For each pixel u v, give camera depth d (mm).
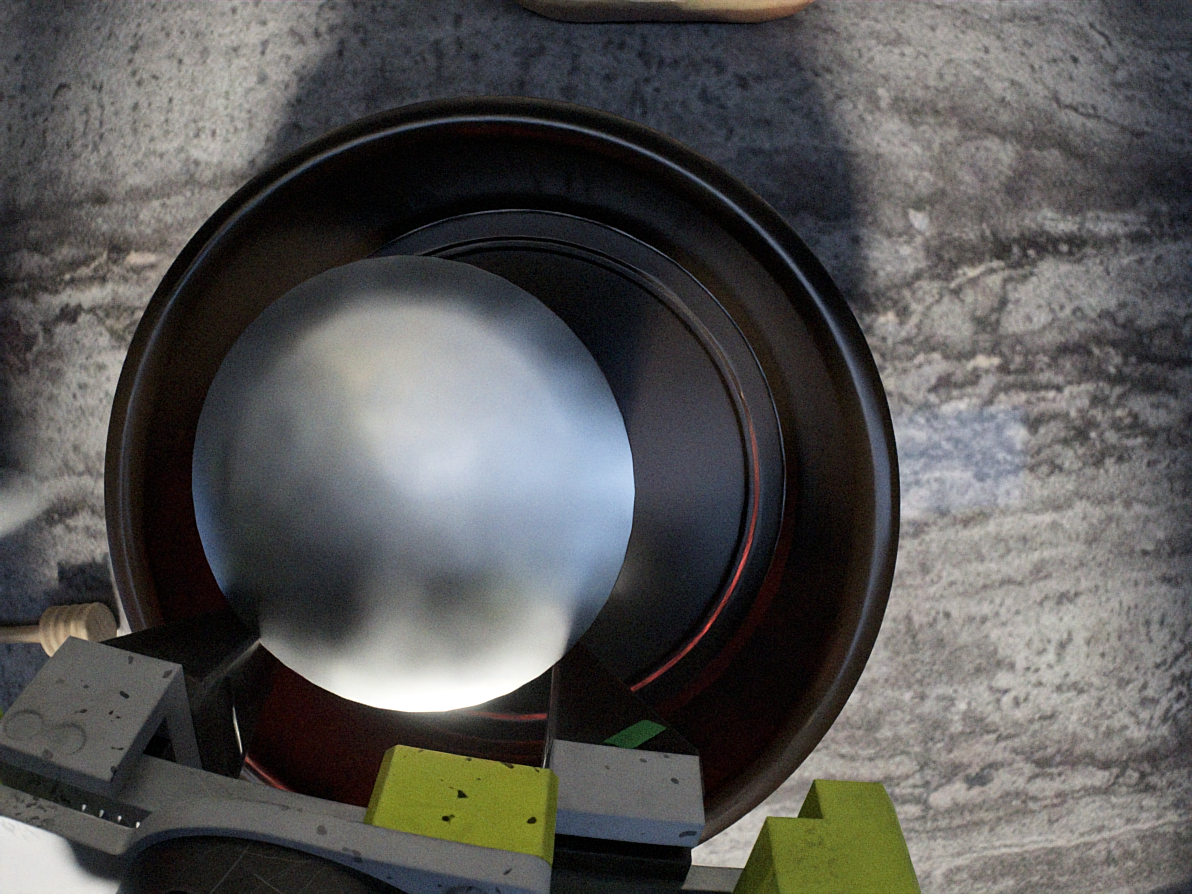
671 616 264
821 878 97
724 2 220
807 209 254
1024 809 273
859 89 250
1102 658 267
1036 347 257
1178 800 273
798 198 253
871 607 190
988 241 254
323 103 252
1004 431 260
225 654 142
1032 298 255
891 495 188
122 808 96
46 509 266
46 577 268
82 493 265
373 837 86
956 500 262
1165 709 269
